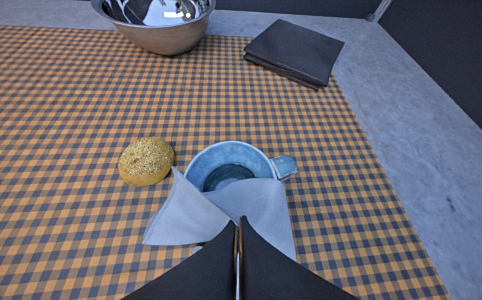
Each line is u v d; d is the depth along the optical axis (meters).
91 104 0.286
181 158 0.249
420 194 0.253
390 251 0.209
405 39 0.475
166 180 0.230
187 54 0.382
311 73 0.333
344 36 0.492
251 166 0.184
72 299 0.163
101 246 0.187
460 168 0.283
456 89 0.372
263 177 0.173
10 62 0.321
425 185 0.261
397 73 0.416
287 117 0.309
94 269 0.176
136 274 0.177
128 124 0.272
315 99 0.340
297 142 0.282
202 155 0.159
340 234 0.214
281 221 0.145
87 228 0.194
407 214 0.235
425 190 0.257
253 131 0.286
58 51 0.350
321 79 0.325
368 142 0.295
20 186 0.211
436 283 0.195
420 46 0.439
